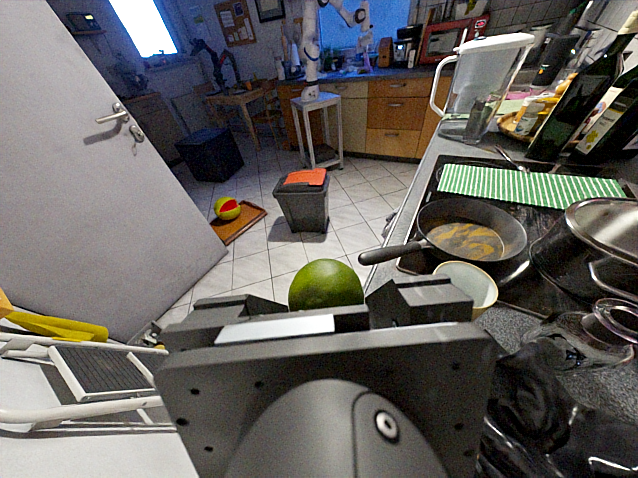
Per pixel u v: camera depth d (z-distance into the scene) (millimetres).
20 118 764
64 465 445
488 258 421
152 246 1244
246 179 2677
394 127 2182
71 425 540
